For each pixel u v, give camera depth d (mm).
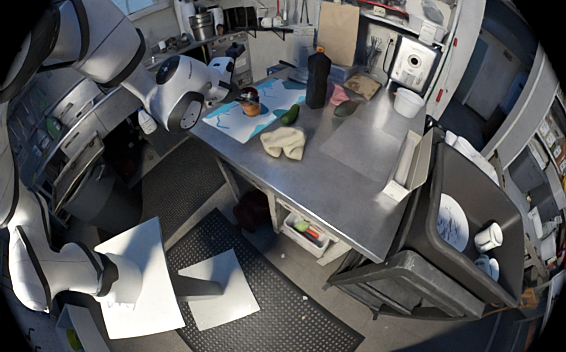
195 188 1494
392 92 914
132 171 1575
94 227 1257
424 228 329
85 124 843
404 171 520
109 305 270
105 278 244
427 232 279
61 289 114
